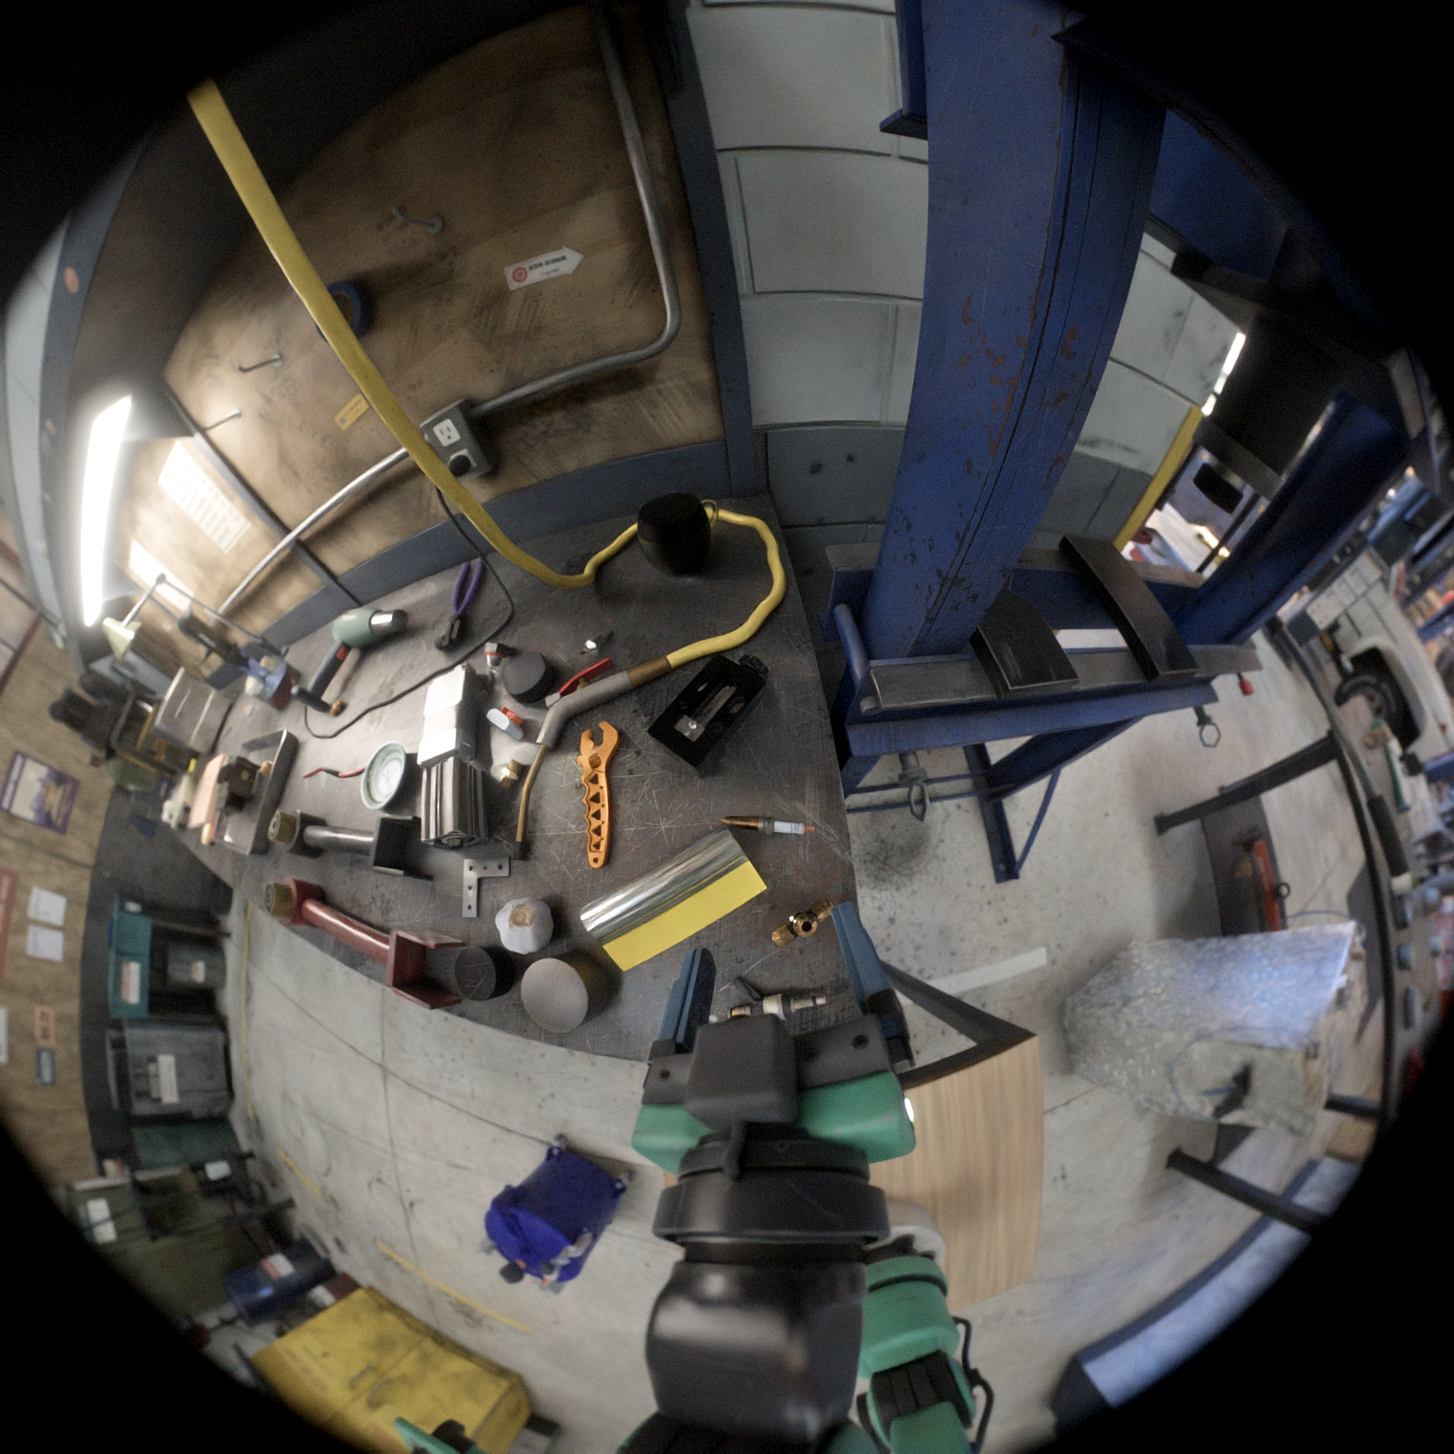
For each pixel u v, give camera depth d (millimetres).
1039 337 65
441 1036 910
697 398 391
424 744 358
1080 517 480
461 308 230
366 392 121
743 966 243
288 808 409
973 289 76
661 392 381
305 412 262
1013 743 1095
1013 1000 706
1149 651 206
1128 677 222
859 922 129
